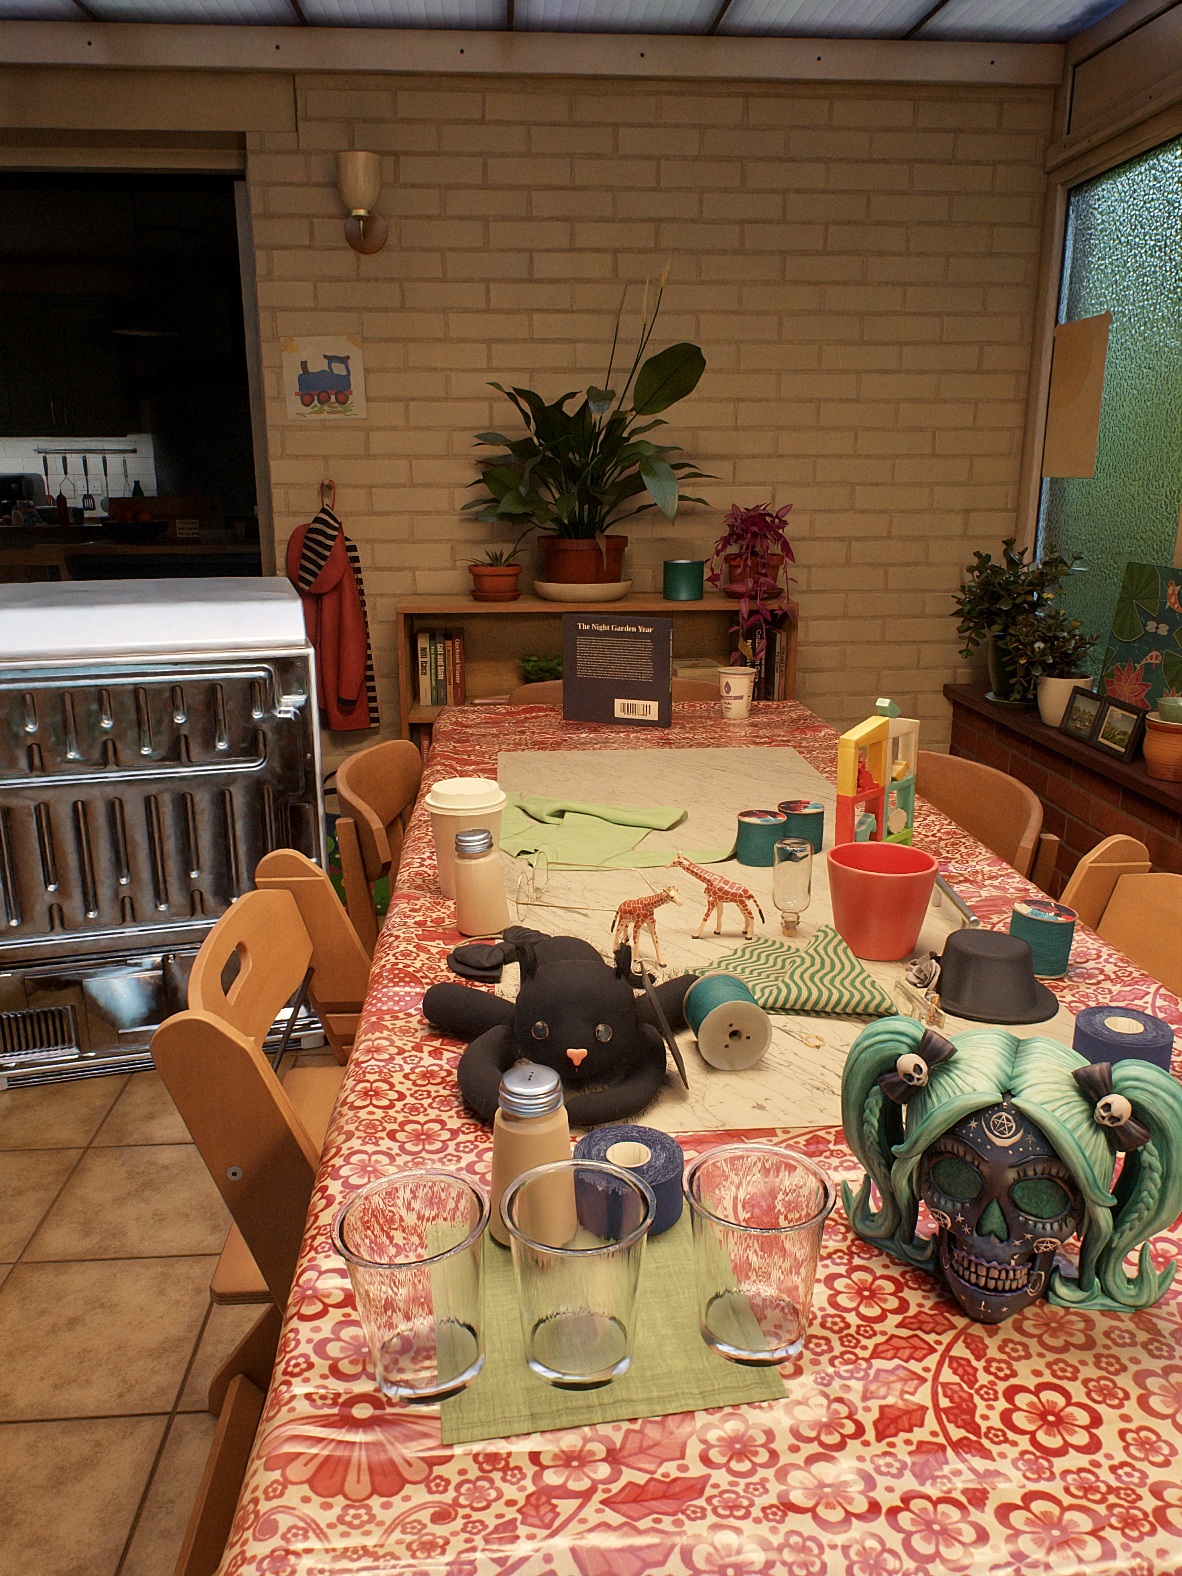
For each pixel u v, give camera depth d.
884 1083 0.694
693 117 3.023
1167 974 1.315
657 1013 0.890
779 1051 0.983
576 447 2.982
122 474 7.370
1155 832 2.410
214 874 2.395
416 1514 0.546
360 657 3.179
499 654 3.344
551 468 2.971
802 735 2.152
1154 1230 0.658
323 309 3.083
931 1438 0.592
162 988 2.410
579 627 2.229
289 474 3.182
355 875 1.612
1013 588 2.855
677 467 2.946
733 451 3.249
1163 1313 0.679
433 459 3.200
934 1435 0.594
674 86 3.002
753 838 1.429
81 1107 2.333
